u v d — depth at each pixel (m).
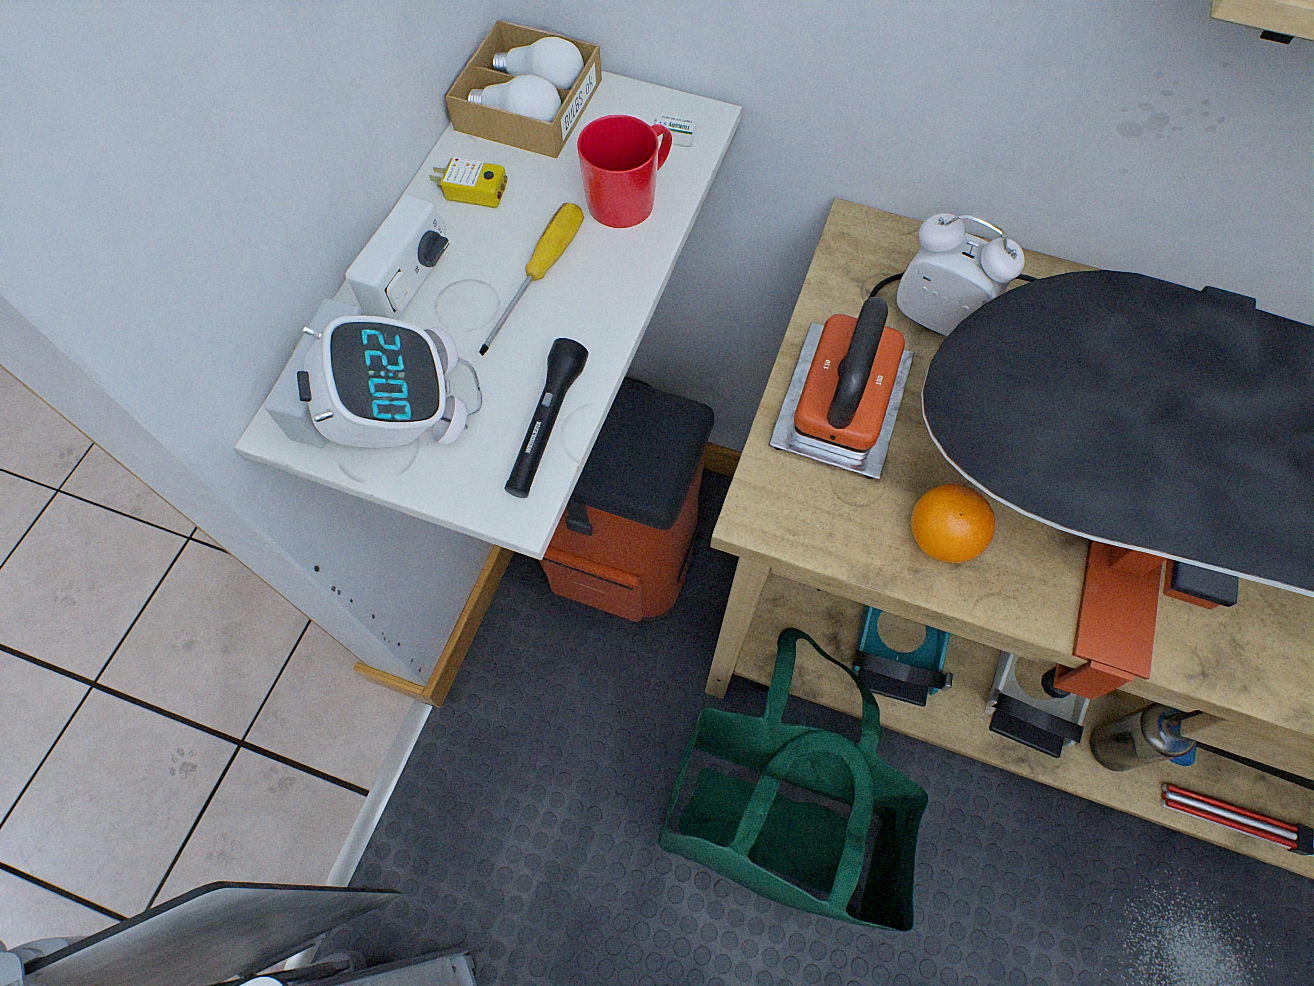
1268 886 1.450
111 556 1.686
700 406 1.184
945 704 1.397
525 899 1.427
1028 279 0.995
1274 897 1.443
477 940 1.399
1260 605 0.828
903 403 0.924
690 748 1.312
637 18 0.939
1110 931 1.417
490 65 0.985
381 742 1.536
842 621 1.457
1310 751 0.828
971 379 0.785
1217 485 0.700
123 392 0.635
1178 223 0.928
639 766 1.523
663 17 0.927
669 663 1.606
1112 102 0.839
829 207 1.078
